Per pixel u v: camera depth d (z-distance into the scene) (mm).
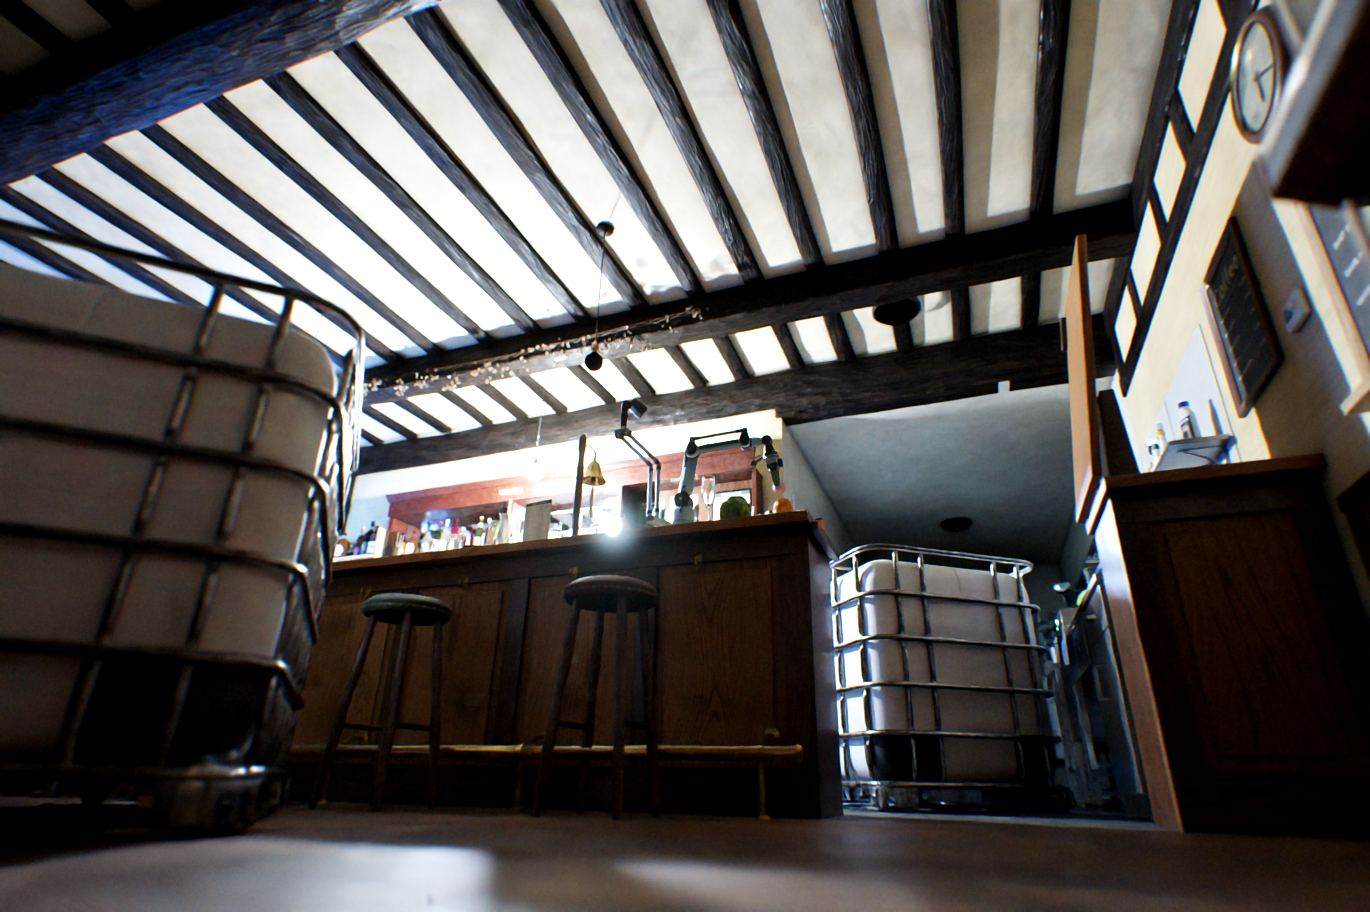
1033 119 3368
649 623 2879
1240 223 2547
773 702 2596
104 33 3037
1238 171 2509
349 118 3432
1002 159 3586
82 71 2960
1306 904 778
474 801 2867
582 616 3007
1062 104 3291
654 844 1352
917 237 4110
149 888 747
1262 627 2154
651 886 822
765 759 2357
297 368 1712
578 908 676
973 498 6754
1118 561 2423
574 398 5928
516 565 3219
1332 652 2083
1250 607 2183
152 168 3739
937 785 3098
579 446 3492
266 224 4055
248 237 4209
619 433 3012
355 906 666
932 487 6521
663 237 4097
